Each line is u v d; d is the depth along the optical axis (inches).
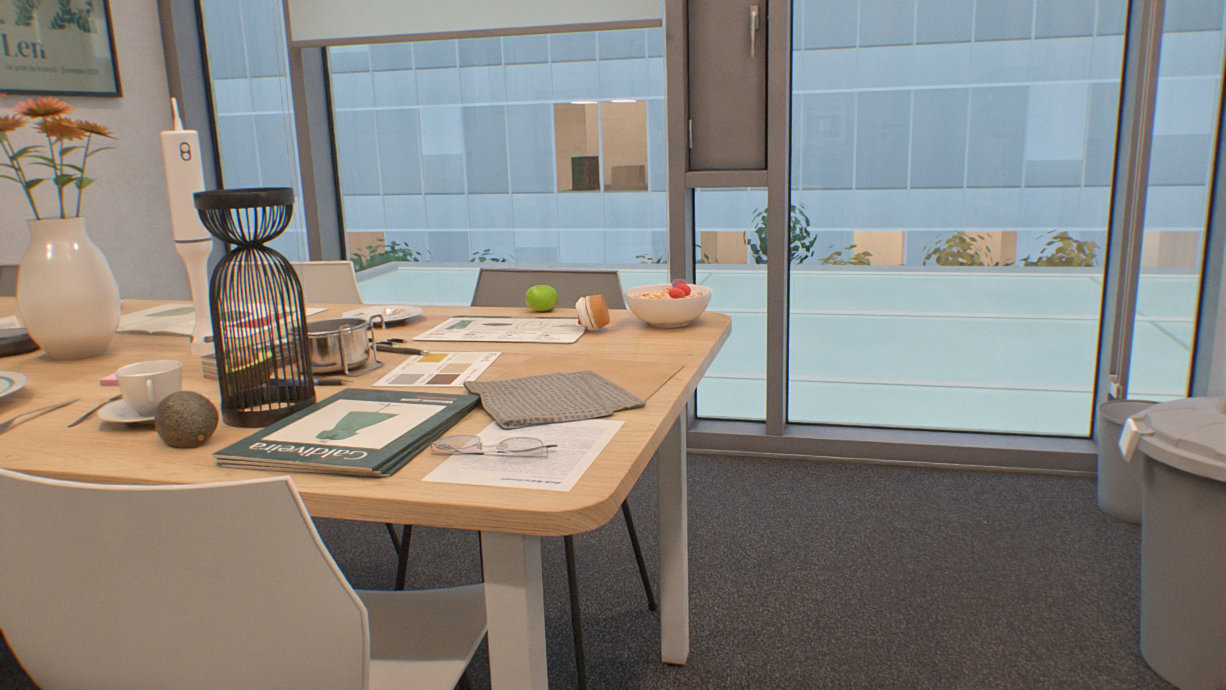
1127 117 106.58
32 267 61.30
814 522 103.61
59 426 48.85
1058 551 94.94
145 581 35.07
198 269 62.89
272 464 41.34
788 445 123.18
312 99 131.02
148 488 33.44
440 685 43.32
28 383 57.79
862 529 101.47
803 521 103.96
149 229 132.03
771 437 123.52
